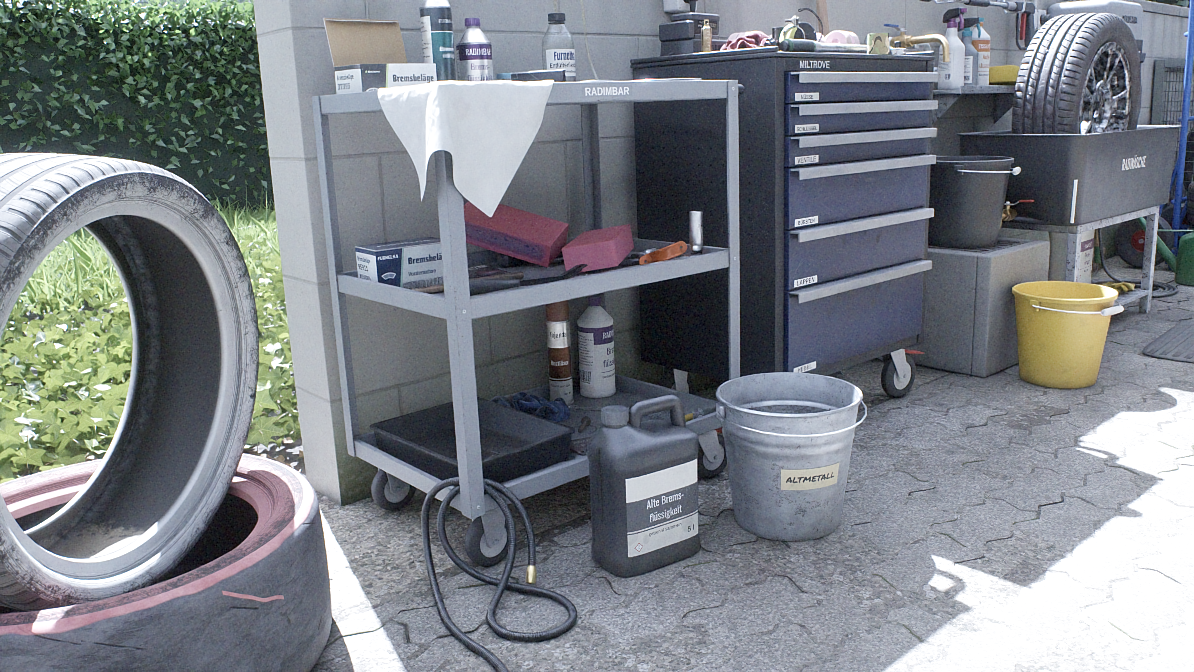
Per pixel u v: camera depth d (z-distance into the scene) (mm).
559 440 1830
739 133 2091
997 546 1706
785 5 2727
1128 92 3219
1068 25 3000
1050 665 1337
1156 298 3689
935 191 2818
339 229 1919
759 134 2050
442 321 2116
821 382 1901
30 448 2028
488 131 1510
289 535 1332
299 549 1344
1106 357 2893
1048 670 1326
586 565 1707
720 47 2272
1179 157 4169
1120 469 2027
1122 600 1498
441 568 1720
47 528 1412
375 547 1814
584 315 2230
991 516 1830
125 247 1567
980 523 1802
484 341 2200
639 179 2358
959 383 2692
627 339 2504
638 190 2368
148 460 1604
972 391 2617
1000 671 1330
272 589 1277
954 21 3202
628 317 2495
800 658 1389
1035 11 3629
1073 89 2906
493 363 2226
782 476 1719
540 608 1563
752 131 2063
